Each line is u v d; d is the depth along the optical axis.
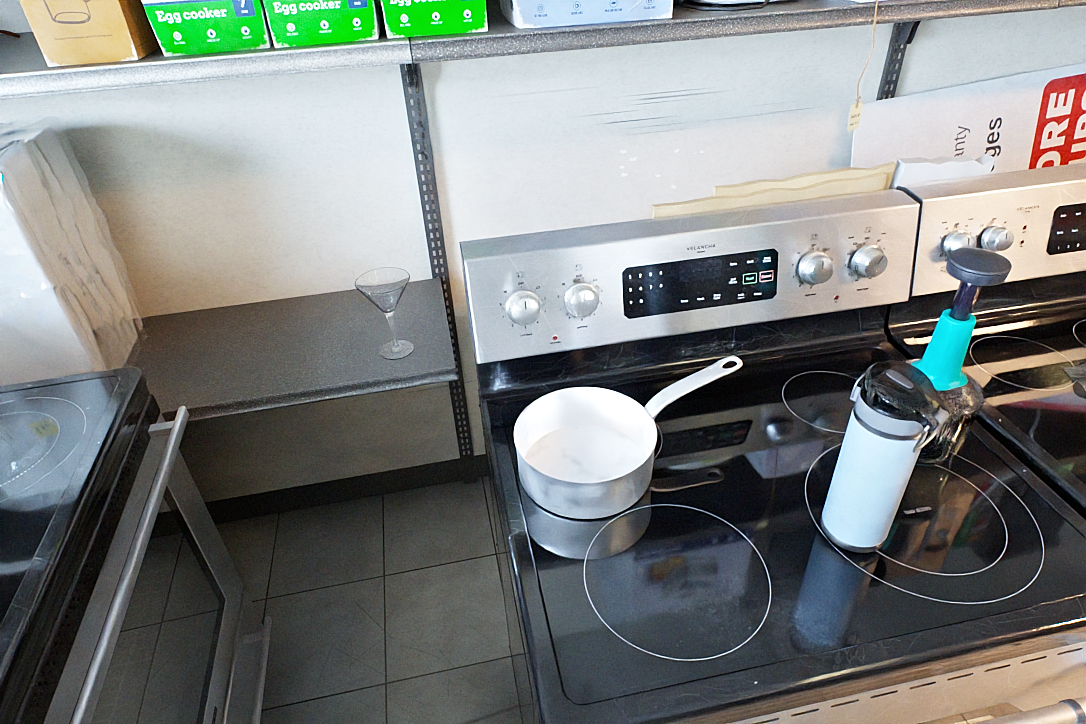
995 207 1.159
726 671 0.744
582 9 1.135
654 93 1.664
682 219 1.095
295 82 1.486
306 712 1.646
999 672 0.823
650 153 1.750
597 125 1.680
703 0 1.231
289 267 1.722
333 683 1.703
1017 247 1.195
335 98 1.521
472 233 1.773
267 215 1.637
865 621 0.787
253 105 1.495
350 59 1.086
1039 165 1.952
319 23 1.072
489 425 1.095
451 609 1.863
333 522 2.135
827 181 1.149
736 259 1.091
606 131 1.693
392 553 2.027
